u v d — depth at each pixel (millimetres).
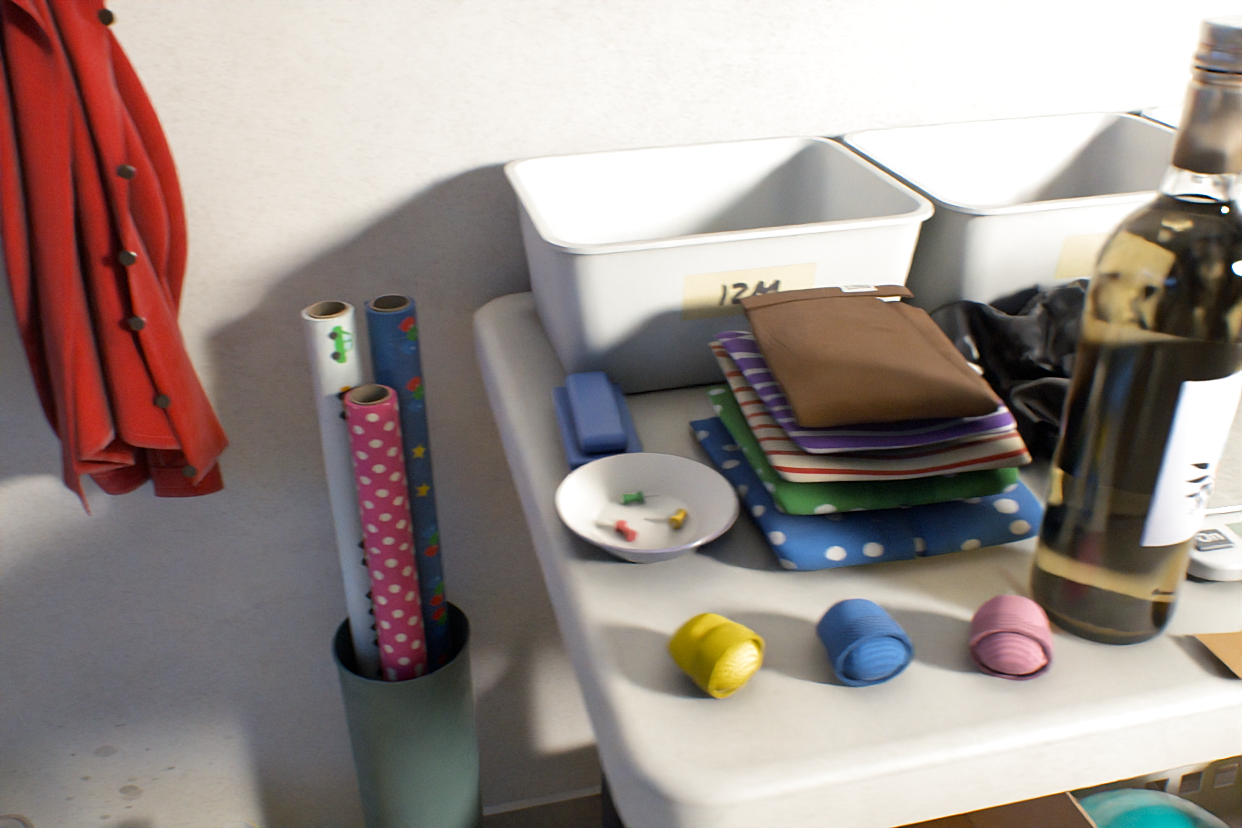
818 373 652
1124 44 1067
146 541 1077
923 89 1042
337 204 968
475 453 1114
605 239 988
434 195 983
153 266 888
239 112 915
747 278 804
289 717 1214
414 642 1028
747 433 694
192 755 1208
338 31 903
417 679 1026
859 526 643
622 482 707
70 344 841
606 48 958
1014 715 542
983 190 1053
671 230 998
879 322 713
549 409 824
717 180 990
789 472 623
